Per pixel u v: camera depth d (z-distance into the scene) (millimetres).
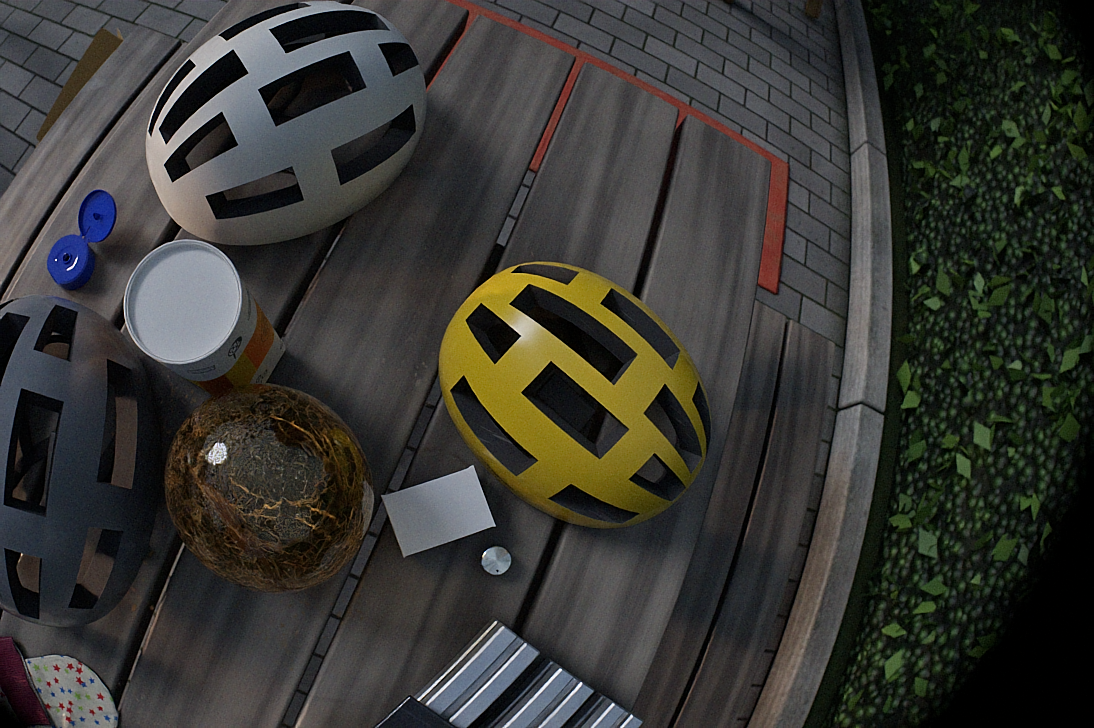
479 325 446
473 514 427
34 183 776
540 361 393
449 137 593
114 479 349
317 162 446
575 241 572
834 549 1121
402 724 328
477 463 470
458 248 545
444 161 580
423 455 465
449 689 352
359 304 506
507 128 612
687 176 637
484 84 631
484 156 592
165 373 445
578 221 582
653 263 582
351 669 378
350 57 446
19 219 746
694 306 570
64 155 807
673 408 401
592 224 584
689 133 665
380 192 542
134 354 415
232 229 453
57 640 319
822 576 1102
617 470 381
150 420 396
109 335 385
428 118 598
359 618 399
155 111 434
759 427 856
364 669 380
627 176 618
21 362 299
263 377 441
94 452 318
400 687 379
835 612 1048
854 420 1294
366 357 488
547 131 1550
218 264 364
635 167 625
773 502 807
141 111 538
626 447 378
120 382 387
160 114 419
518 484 422
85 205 462
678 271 583
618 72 1703
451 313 519
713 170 650
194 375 348
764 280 1504
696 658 684
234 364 369
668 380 395
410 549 407
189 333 342
